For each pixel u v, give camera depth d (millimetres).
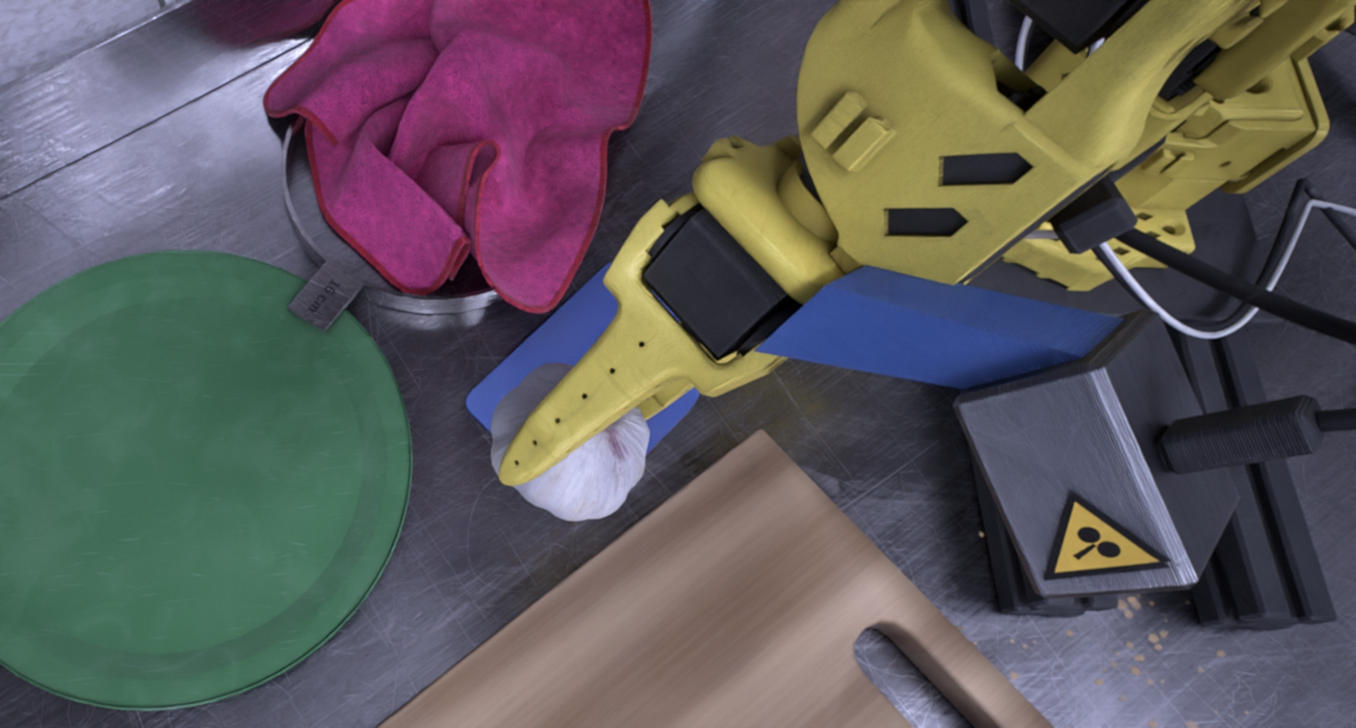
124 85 463
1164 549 153
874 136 186
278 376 437
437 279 451
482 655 379
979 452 168
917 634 386
